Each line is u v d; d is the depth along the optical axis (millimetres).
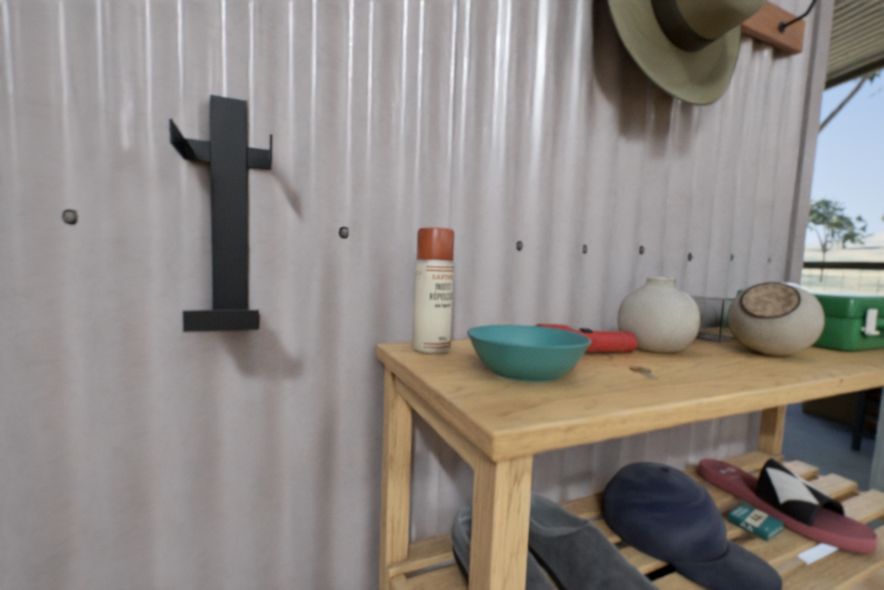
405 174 586
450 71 603
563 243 715
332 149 540
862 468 2085
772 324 545
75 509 467
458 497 667
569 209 709
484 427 286
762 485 727
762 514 694
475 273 653
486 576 306
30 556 443
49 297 434
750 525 666
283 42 509
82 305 451
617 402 348
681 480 627
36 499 440
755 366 509
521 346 374
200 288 488
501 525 299
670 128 784
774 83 924
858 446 2292
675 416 352
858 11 2399
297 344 547
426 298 505
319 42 511
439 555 590
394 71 570
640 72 746
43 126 420
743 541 986
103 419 460
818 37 951
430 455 655
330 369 568
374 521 614
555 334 479
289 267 538
